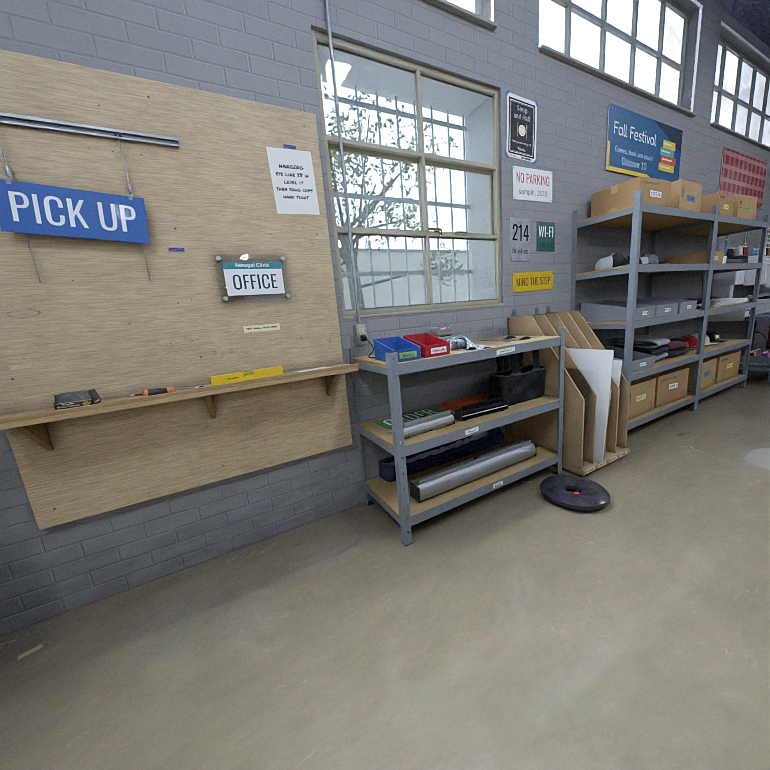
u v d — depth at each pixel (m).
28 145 1.097
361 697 0.957
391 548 1.560
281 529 1.744
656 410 2.679
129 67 1.215
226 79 1.359
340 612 1.242
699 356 2.875
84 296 1.216
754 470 1.944
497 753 0.811
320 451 1.747
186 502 1.509
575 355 2.173
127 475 1.355
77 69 1.126
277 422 1.617
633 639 1.051
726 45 3.398
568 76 2.275
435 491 1.682
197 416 1.447
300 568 1.483
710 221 2.697
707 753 0.779
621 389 2.203
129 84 1.194
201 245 1.366
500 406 1.836
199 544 1.560
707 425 2.639
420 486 1.652
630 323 2.279
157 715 0.957
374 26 1.611
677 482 1.891
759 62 3.755
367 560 1.496
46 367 1.194
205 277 1.389
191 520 1.529
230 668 1.072
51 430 1.224
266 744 0.869
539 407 1.902
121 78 1.181
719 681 0.919
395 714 0.909
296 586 1.383
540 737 0.834
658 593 1.204
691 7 2.943
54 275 1.170
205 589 1.410
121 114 1.195
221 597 1.361
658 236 3.119
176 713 0.958
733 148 3.599
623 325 2.321
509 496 1.899
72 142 1.145
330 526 1.768
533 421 2.272
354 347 1.797
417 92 1.794
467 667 1.012
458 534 1.616
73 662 1.139
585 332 2.348
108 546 1.390
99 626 1.273
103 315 1.249
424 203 1.903
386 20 1.635
